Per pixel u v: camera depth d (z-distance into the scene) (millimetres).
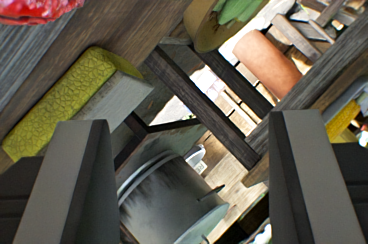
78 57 492
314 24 4384
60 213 84
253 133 1930
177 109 3889
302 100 1869
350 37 1806
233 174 4050
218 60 2391
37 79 474
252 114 3975
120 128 3474
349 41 1808
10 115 486
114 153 3695
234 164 4043
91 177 92
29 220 83
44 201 87
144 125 2071
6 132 501
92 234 90
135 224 2233
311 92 1857
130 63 533
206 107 1975
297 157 92
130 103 523
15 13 348
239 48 3703
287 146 95
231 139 1952
